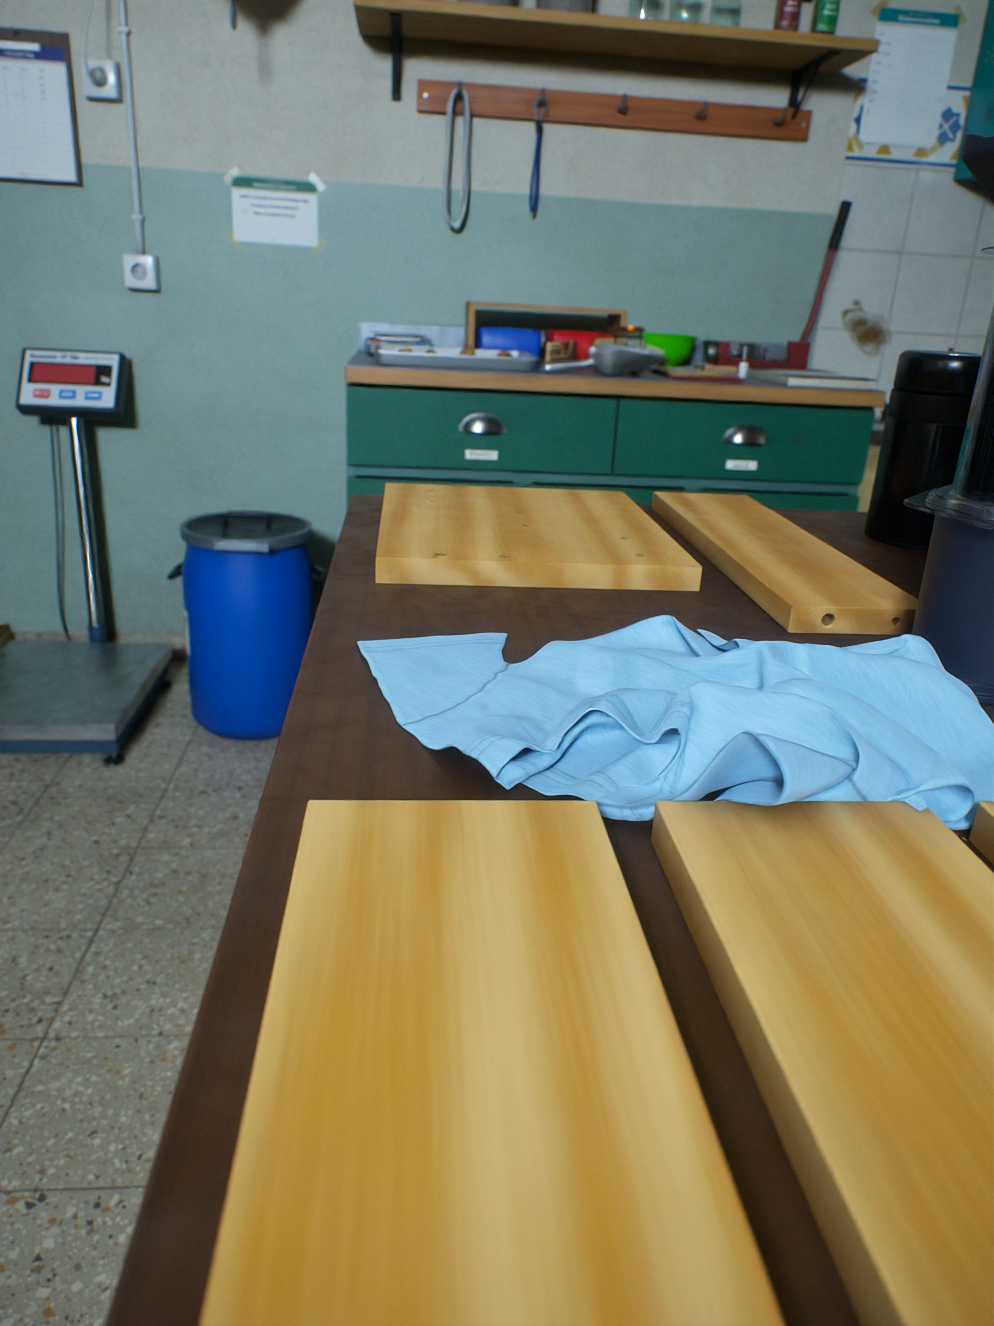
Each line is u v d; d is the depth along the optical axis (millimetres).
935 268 2553
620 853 346
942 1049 236
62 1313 1011
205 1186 210
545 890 291
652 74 2332
